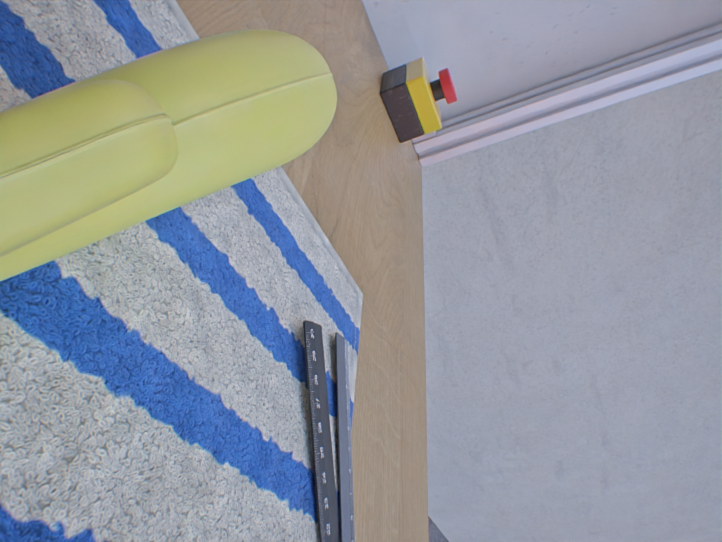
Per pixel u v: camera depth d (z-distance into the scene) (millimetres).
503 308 1391
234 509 138
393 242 410
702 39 525
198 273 150
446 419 1837
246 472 148
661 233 1153
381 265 358
